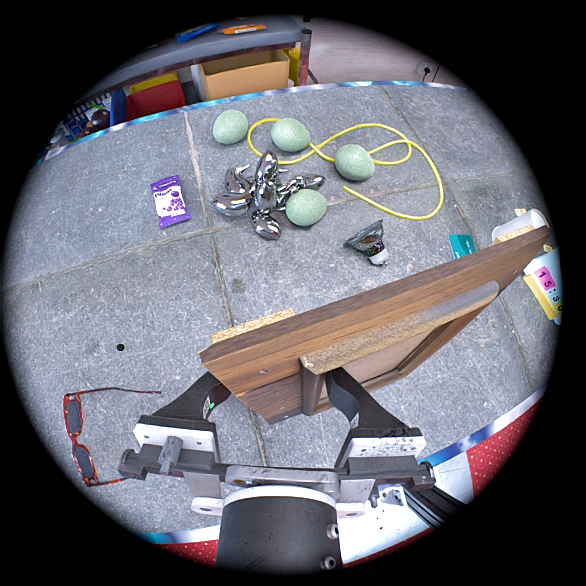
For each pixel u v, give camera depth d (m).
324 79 1.202
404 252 0.424
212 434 0.122
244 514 0.090
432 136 0.508
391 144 0.488
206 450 0.125
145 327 0.375
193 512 0.306
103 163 0.460
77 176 0.451
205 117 0.498
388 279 0.409
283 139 0.430
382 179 0.465
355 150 0.407
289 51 0.737
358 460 0.125
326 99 0.525
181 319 0.380
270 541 0.079
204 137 0.481
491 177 0.485
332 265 0.412
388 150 0.488
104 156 0.465
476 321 0.394
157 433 0.118
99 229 0.418
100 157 0.464
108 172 0.453
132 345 0.366
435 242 0.432
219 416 0.344
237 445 0.335
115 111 0.696
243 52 0.533
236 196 0.384
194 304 0.387
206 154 0.468
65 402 0.304
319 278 0.405
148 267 0.401
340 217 0.438
